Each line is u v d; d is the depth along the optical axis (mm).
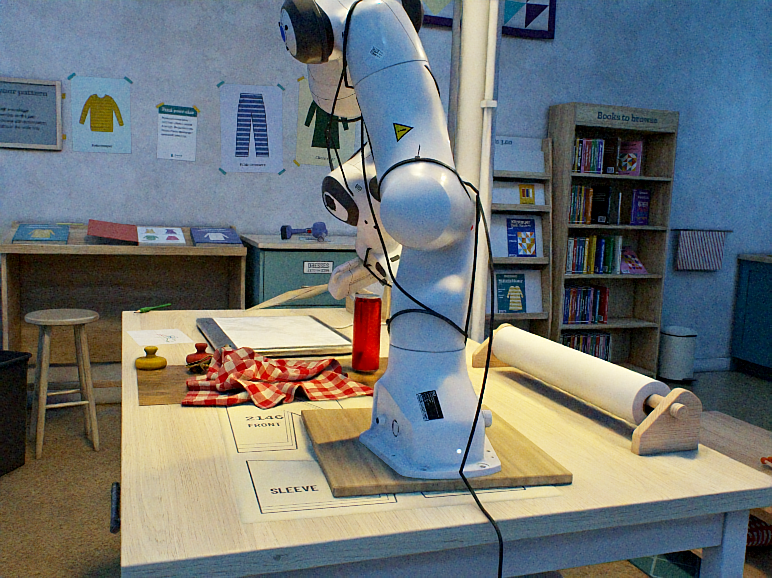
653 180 5062
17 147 3911
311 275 3902
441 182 929
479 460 967
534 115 4919
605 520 905
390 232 944
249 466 982
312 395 1324
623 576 2528
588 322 5004
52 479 3144
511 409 1296
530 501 907
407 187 922
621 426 1225
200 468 969
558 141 4832
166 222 4233
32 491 3015
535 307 4916
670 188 4993
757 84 5497
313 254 3890
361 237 1430
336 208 1409
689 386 5201
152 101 4122
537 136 4948
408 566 850
